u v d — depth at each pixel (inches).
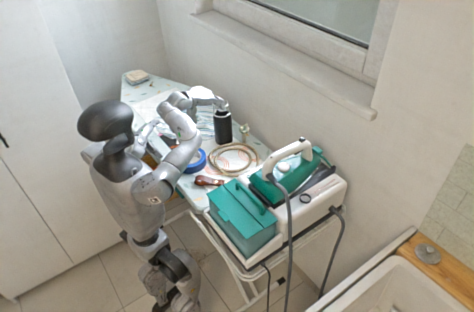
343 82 43.60
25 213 61.68
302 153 40.70
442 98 31.93
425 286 36.23
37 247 67.39
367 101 40.23
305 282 73.50
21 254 66.12
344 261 57.70
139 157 47.58
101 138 33.11
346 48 42.20
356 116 41.71
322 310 35.53
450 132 32.69
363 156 43.60
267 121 59.06
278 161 37.70
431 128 34.15
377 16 36.96
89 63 75.15
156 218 42.22
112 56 77.21
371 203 46.09
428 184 37.26
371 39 38.76
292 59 48.82
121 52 77.89
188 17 66.80
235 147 53.98
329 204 41.87
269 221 37.53
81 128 33.13
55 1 65.12
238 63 58.84
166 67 86.67
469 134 31.27
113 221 75.34
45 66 50.15
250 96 60.19
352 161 45.68
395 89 35.65
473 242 35.20
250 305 69.85
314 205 39.71
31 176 58.41
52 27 67.23
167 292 71.93
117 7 72.08
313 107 47.57
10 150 53.96
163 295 67.81
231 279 75.09
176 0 67.93
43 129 55.12
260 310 69.82
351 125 43.04
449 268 37.01
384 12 36.10
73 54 72.22
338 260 59.14
